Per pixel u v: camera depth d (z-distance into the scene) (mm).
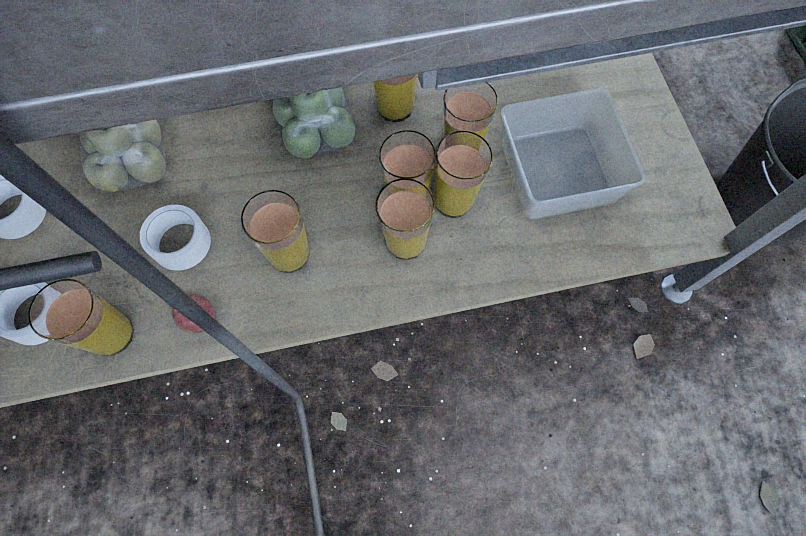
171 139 1035
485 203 984
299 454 1057
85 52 243
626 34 309
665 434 1069
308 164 1014
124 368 878
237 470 1047
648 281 1184
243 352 669
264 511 1021
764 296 1171
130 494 1032
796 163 1239
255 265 941
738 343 1134
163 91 275
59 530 1010
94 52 244
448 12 267
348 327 901
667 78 1381
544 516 1017
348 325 903
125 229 967
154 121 989
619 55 487
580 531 1008
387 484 1037
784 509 1020
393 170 877
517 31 289
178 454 1058
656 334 1142
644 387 1102
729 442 1064
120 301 919
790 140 1204
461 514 1018
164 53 253
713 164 1290
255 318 907
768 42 1422
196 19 240
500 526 1011
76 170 1010
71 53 242
